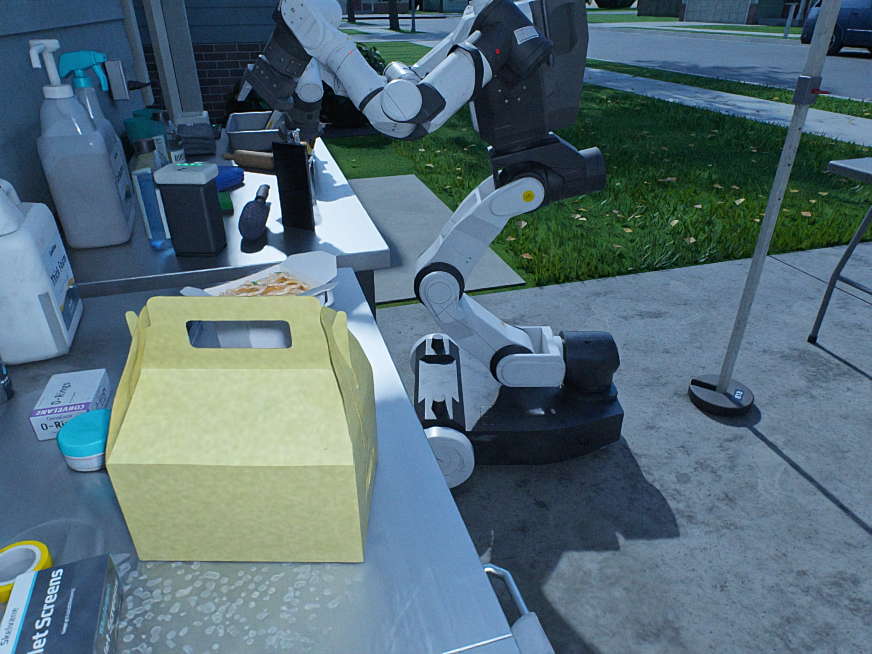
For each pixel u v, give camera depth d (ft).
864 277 9.843
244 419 1.422
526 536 5.123
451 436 5.325
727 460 5.956
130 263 3.300
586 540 5.082
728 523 5.240
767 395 6.929
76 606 1.277
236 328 2.042
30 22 3.818
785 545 5.026
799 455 6.015
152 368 1.486
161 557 1.531
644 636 4.313
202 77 18.868
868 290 7.111
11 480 1.803
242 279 2.244
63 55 3.752
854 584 4.688
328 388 1.454
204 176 3.142
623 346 7.926
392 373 2.310
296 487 1.401
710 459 5.970
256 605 1.423
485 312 5.821
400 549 1.566
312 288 2.215
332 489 1.405
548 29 4.148
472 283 9.657
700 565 4.851
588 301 9.115
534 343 6.227
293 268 2.277
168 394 1.454
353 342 1.555
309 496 1.415
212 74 18.909
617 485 5.655
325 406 1.433
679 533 5.143
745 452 6.060
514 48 3.807
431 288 5.256
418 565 1.521
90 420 1.891
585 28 4.264
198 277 3.233
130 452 1.388
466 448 5.357
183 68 14.113
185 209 3.223
